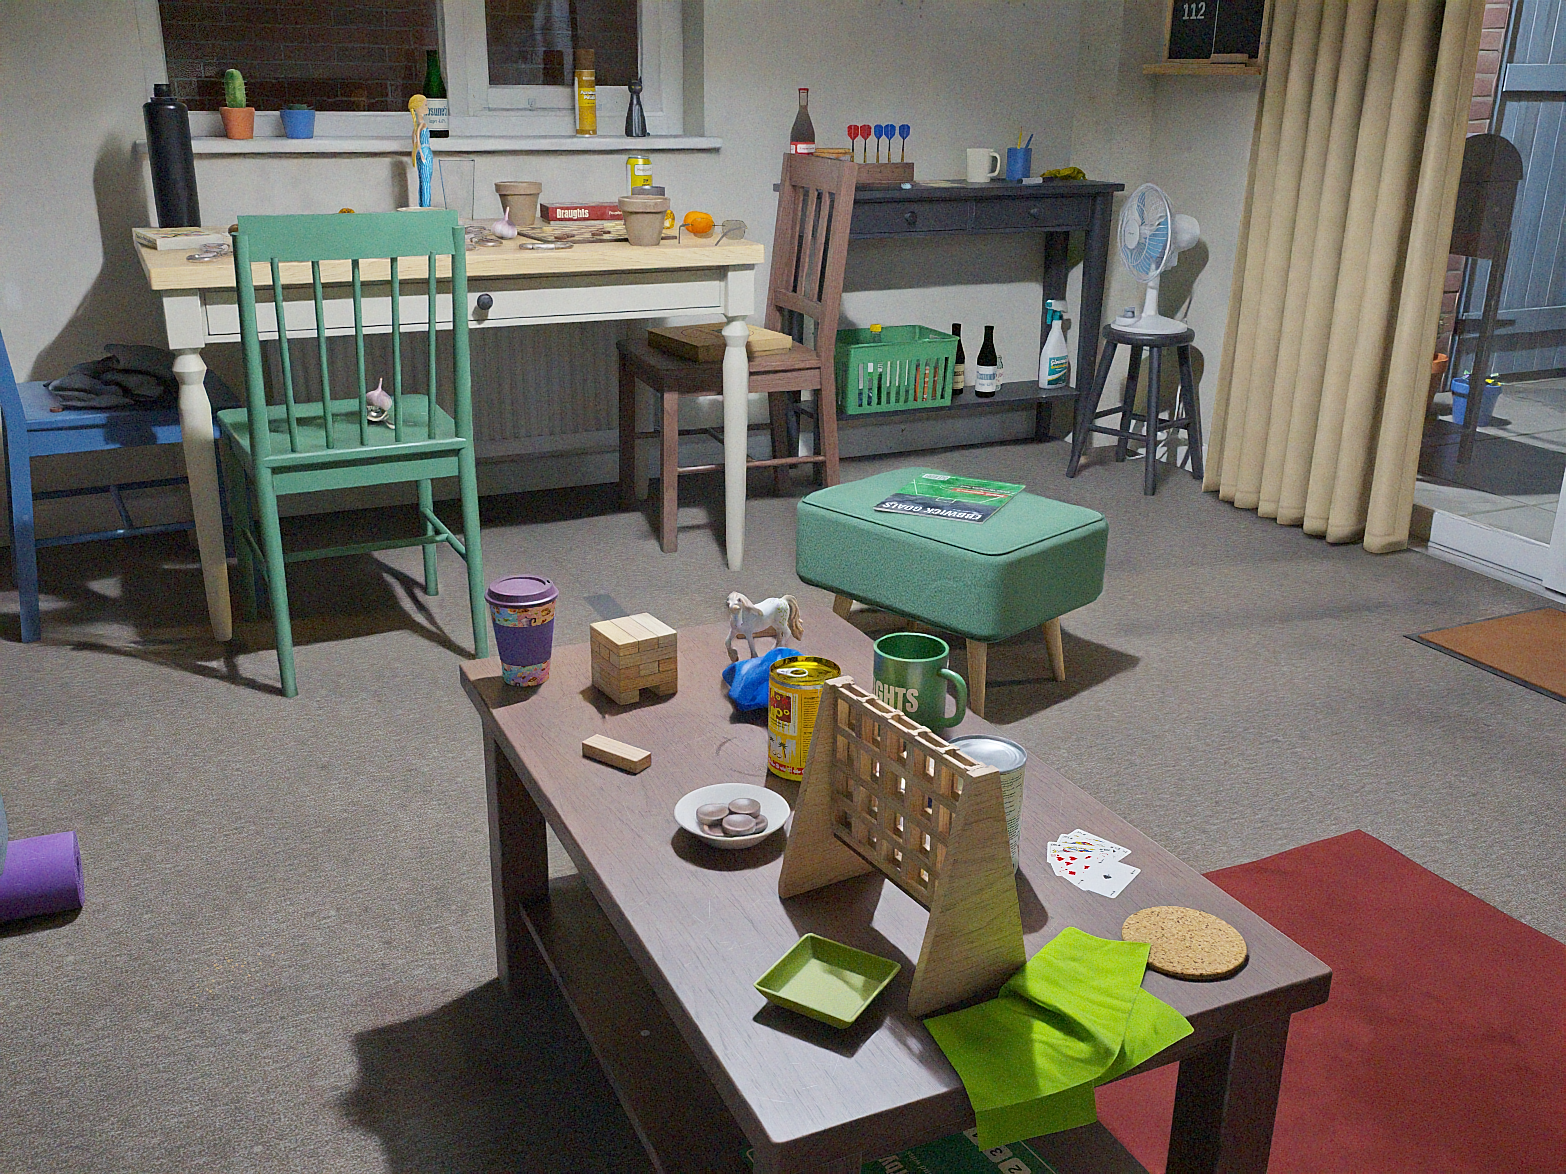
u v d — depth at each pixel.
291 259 2.471
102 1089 1.678
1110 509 3.962
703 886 1.277
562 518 3.822
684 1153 1.389
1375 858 2.194
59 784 2.382
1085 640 3.041
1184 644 3.027
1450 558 3.576
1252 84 3.945
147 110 3.151
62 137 3.341
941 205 4.040
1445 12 3.186
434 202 3.730
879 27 4.090
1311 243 3.627
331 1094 1.673
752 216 4.106
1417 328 3.407
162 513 3.675
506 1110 1.650
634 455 3.859
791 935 1.206
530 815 1.772
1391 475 3.524
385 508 3.888
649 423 4.065
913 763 1.132
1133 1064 1.075
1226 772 2.472
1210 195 4.147
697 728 1.584
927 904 1.147
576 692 1.671
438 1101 1.663
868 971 1.143
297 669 2.845
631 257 3.054
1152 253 3.947
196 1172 1.554
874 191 3.899
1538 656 2.967
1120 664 2.920
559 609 3.178
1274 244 3.712
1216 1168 1.218
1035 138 4.412
